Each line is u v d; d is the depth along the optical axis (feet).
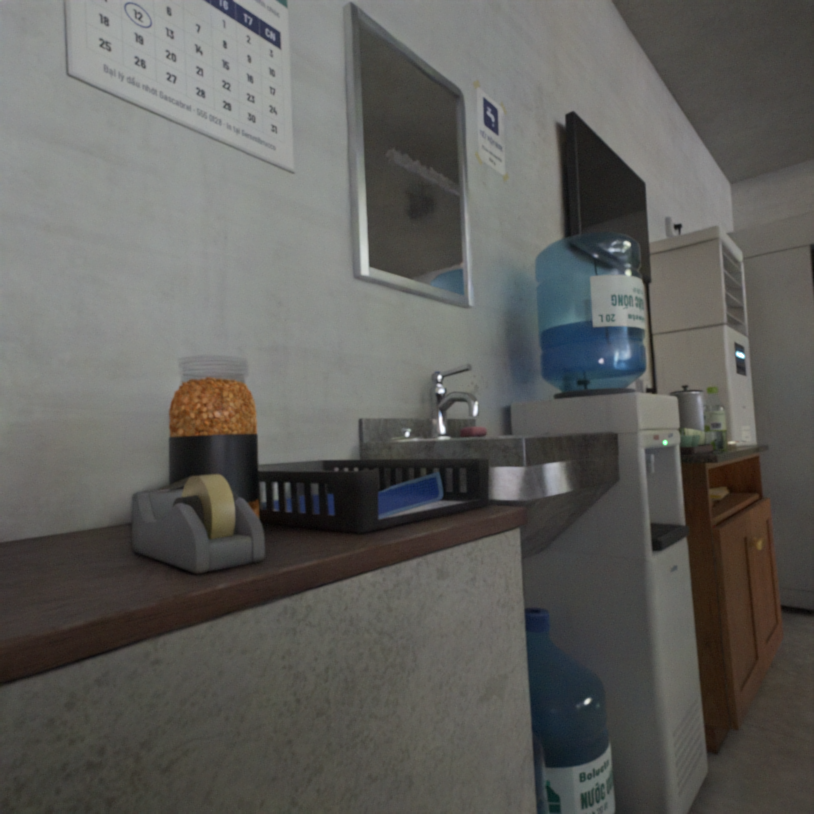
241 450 1.955
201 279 2.797
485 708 2.099
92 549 1.825
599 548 4.285
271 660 1.406
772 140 12.001
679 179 10.253
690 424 6.965
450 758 1.920
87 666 1.094
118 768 1.126
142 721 1.164
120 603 1.164
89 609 1.132
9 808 0.994
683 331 7.954
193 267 2.769
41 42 2.343
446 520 2.104
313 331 3.329
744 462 7.189
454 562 2.018
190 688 1.244
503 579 2.262
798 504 8.622
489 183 5.045
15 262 2.206
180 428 1.915
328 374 3.396
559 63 6.421
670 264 8.080
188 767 1.231
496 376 4.905
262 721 1.376
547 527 3.506
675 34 8.662
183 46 2.802
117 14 2.568
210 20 2.931
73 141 2.400
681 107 10.581
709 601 5.002
